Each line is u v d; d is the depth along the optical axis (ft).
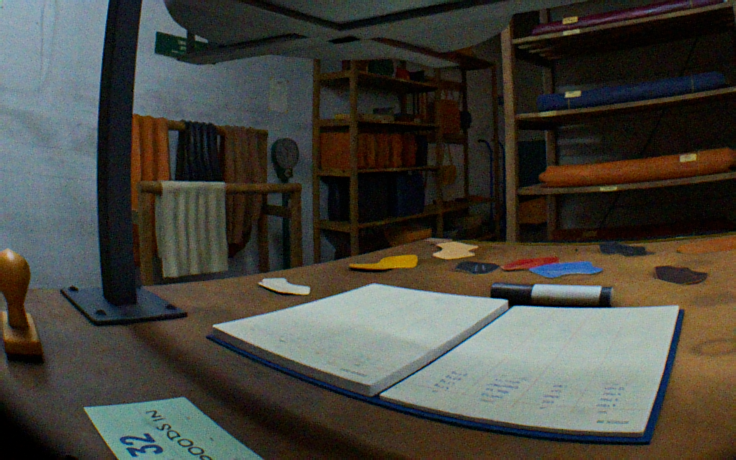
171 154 9.136
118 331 1.012
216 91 10.386
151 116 8.380
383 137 12.714
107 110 1.342
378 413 0.775
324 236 12.056
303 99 12.477
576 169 6.786
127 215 1.306
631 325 1.085
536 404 0.736
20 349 0.665
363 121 12.116
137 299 1.279
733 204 6.604
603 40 7.709
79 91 7.768
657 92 6.351
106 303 1.168
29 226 6.276
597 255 2.117
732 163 5.562
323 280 1.905
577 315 1.252
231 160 9.523
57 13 7.647
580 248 2.332
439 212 14.039
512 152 7.143
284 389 0.860
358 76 12.840
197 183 7.798
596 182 6.546
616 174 6.374
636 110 7.238
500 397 0.787
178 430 0.595
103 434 0.503
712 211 6.786
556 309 1.339
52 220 6.686
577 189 6.511
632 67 8.246
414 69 16.735
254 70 11.372
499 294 1.527
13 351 0.650
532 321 1.254
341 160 12.000
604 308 1.337
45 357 0.717
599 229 7.196
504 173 19.109
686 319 1.079
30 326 0.765
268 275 1.922
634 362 0.847
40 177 6.728
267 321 1.216
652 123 7.807
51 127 7.145
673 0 6.567
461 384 0.868
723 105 7.149
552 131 8.662
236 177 9.583
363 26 0.842
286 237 10.713
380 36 0.902
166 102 9.305
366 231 12.480
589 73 8.680
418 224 15.394
